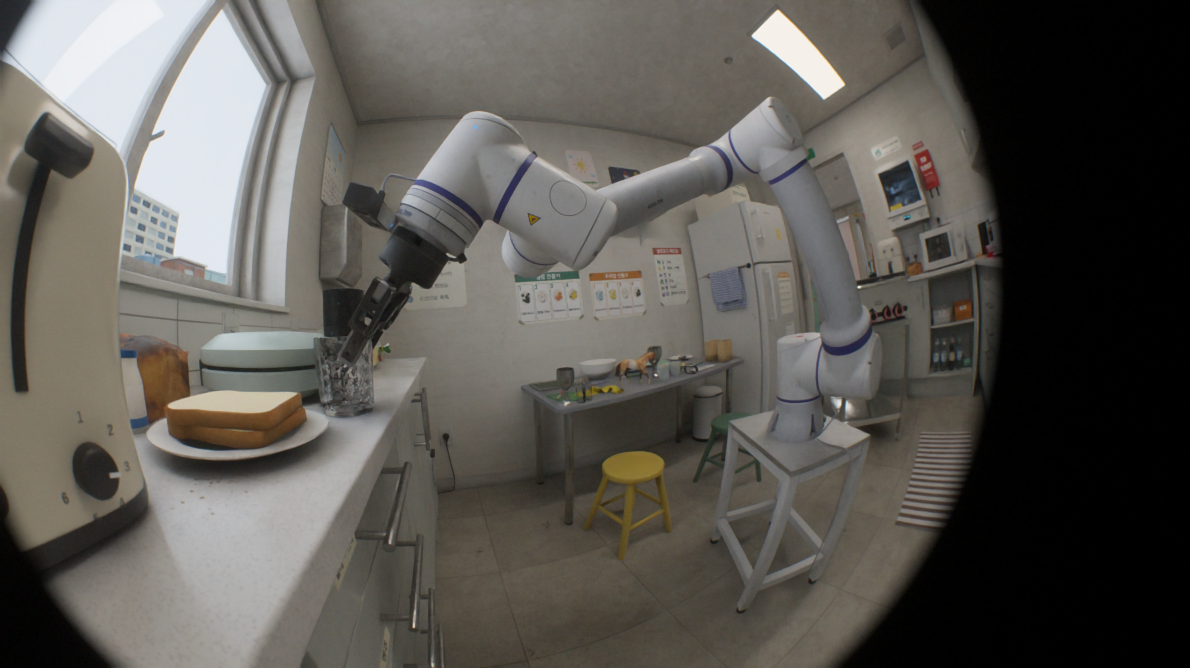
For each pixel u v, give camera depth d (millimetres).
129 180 322
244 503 109
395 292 302
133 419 143
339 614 126
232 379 316
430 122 1906
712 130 1898
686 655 228
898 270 649
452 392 1669
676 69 1330
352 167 1788
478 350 1720
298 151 982
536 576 777
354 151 1817
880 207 848
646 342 1843
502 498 1428
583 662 337
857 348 288
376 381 591
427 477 1014
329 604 122
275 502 119
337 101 1380
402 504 278
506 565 865
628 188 472
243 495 116
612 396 1176
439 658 246
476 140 325
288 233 940
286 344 365
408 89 1594
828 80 794
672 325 1886
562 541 974
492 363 1718
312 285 1152
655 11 942
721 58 1121
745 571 364
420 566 297
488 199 340
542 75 1539
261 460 171
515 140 338
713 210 1742
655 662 252
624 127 2041
